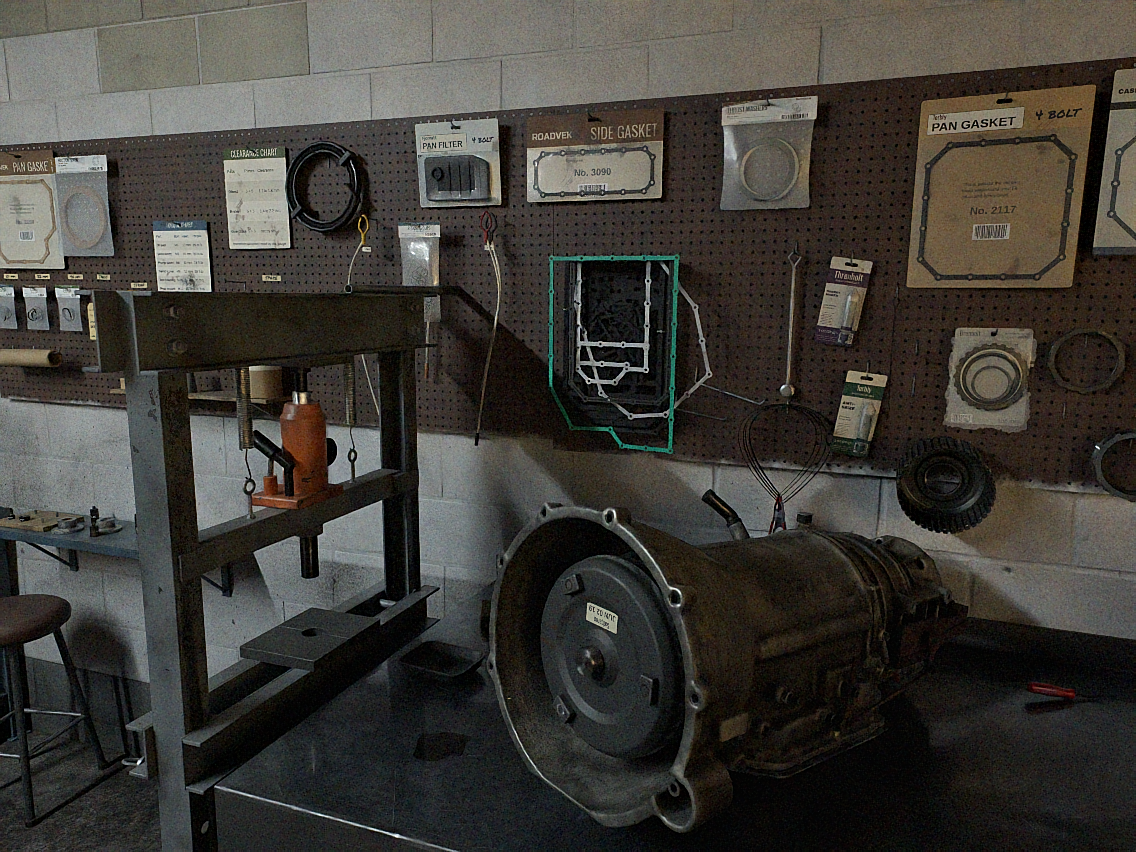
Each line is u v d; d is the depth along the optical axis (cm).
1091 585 183.8
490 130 210.4
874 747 150.8
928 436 188.0
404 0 220.3
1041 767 145.4
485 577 239.9
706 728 109.3
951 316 182.4
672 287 193.3
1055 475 180.1
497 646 139.4
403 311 202.2
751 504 208.2
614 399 202.7
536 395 221.4
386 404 211.4
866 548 163.7
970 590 193.3
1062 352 176.0
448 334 228.0
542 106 211.4
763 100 186.0
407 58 222.6
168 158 252.9
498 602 138.9
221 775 149.8
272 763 144.0
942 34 177.4
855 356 190.8
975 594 192.6
